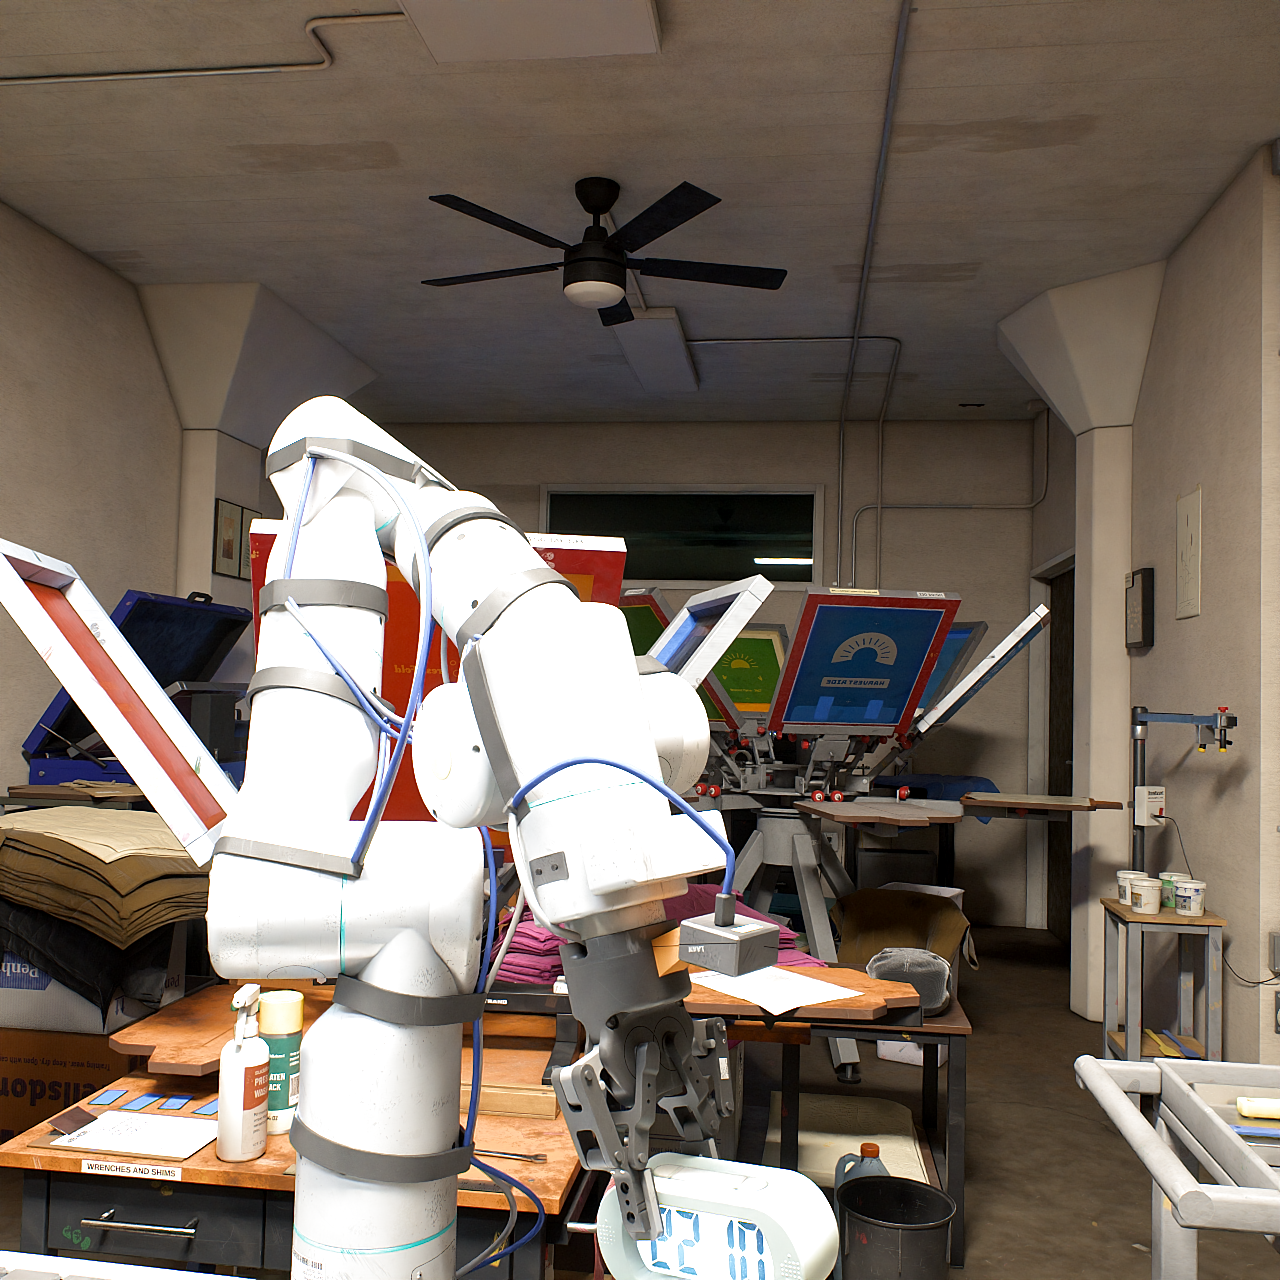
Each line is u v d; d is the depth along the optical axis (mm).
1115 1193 3157
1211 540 3924
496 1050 2236
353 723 957
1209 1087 1494
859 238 4346
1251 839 3525
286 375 5639
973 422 7086
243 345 5189
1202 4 2849
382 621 1035
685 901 3243
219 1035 2051
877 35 3017
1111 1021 3860
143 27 3069
